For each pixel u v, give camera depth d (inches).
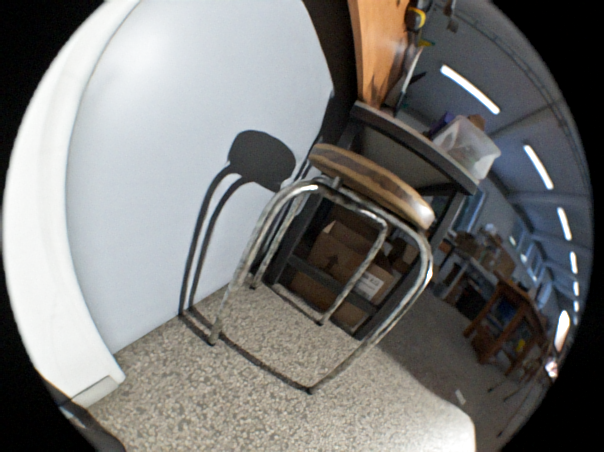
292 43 8.51
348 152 9.76
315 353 20.02
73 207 3.27
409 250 76.58
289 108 13.99
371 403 14.58
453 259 132.50
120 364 6.91
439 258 137.66
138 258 8.23
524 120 28.68
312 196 24.33
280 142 16.36
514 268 100.17
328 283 25.77
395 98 31.90
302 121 17.39
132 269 7.98
